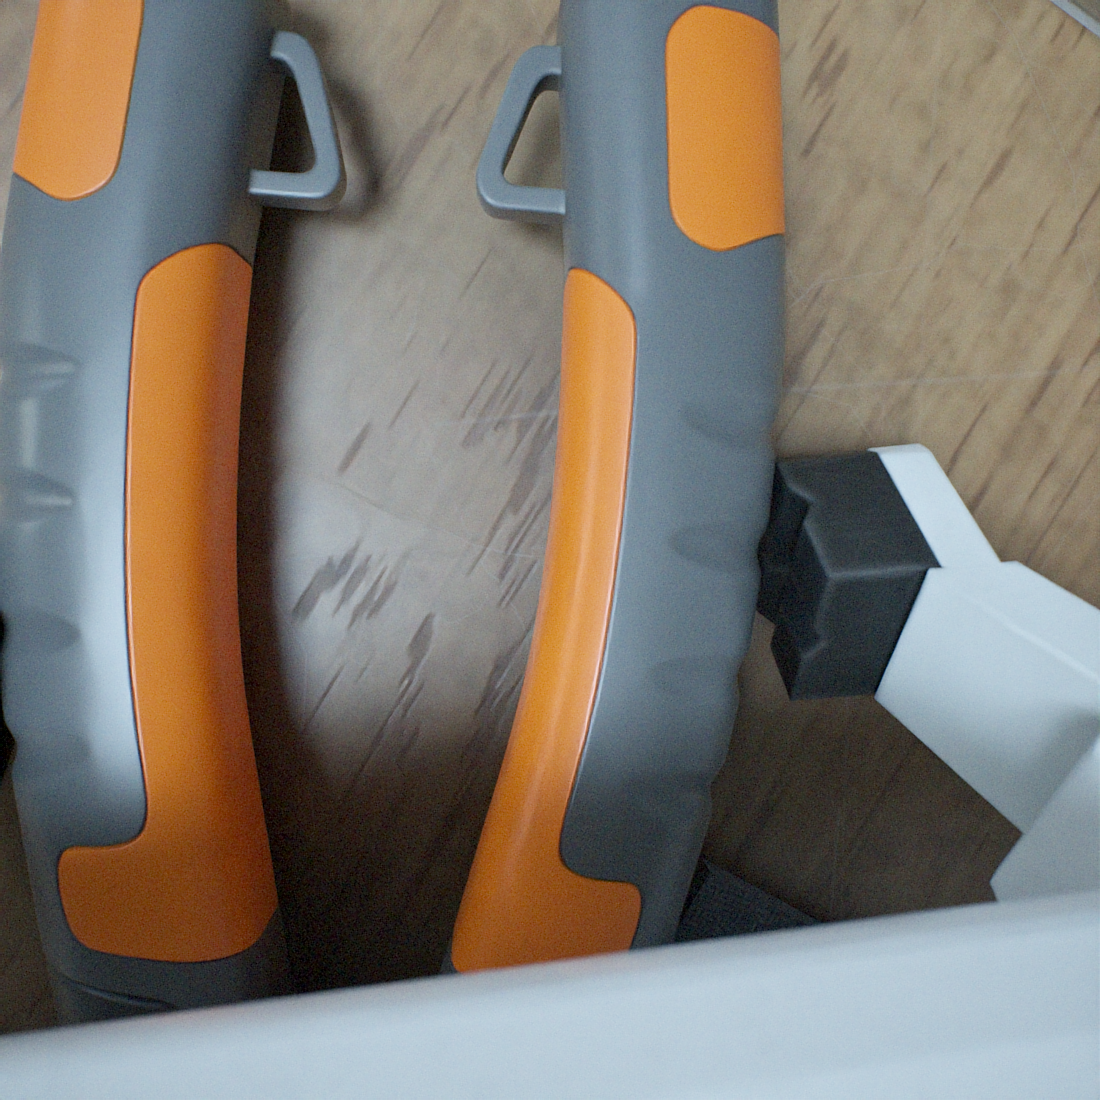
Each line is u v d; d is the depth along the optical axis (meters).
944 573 0.076
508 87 0.082
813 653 0.083
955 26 0.101
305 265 0.096
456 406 0.098
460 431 0.098
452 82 0.096
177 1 0.075
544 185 0.098
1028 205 0.103
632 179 0.076
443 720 0.100
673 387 0.076
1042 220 0.103
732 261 0.077
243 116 0.080
